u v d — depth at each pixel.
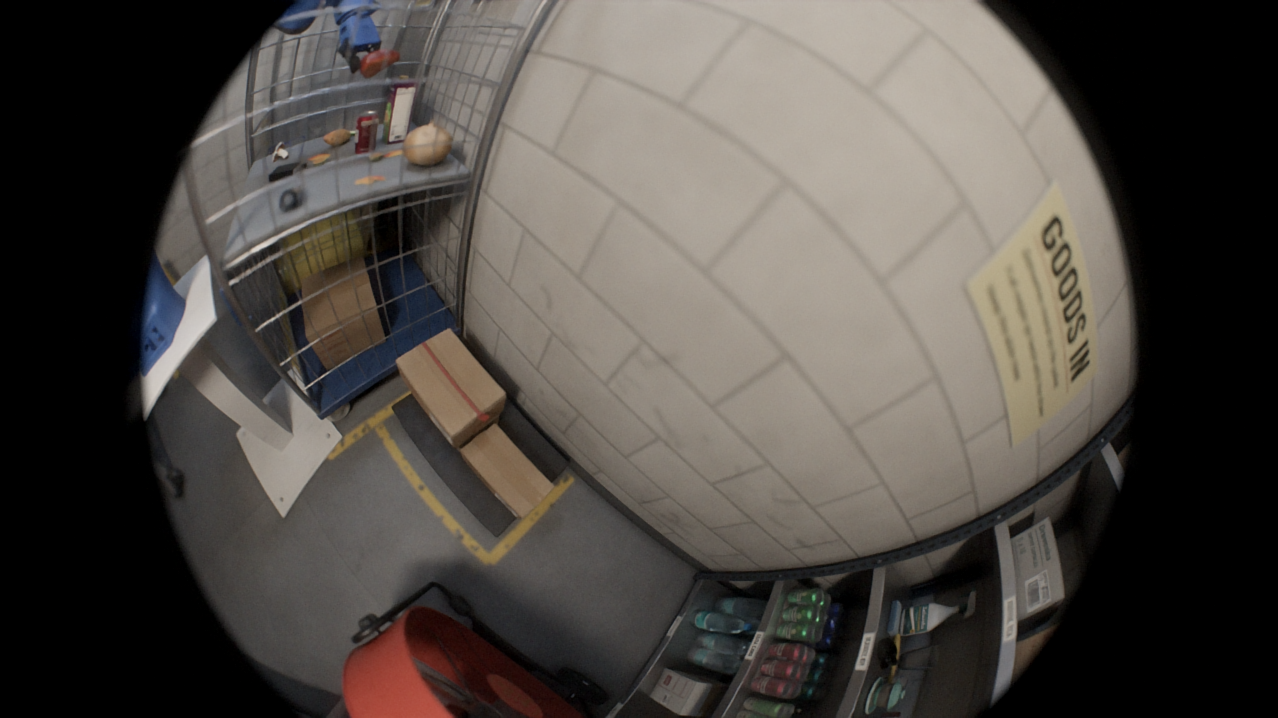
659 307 0.519
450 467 0.762
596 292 0.579
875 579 0.427
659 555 1.067
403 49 0.409
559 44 0.301
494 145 0.507
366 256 0.880
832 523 0.543
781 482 0.569
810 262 0.343
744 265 0.400
